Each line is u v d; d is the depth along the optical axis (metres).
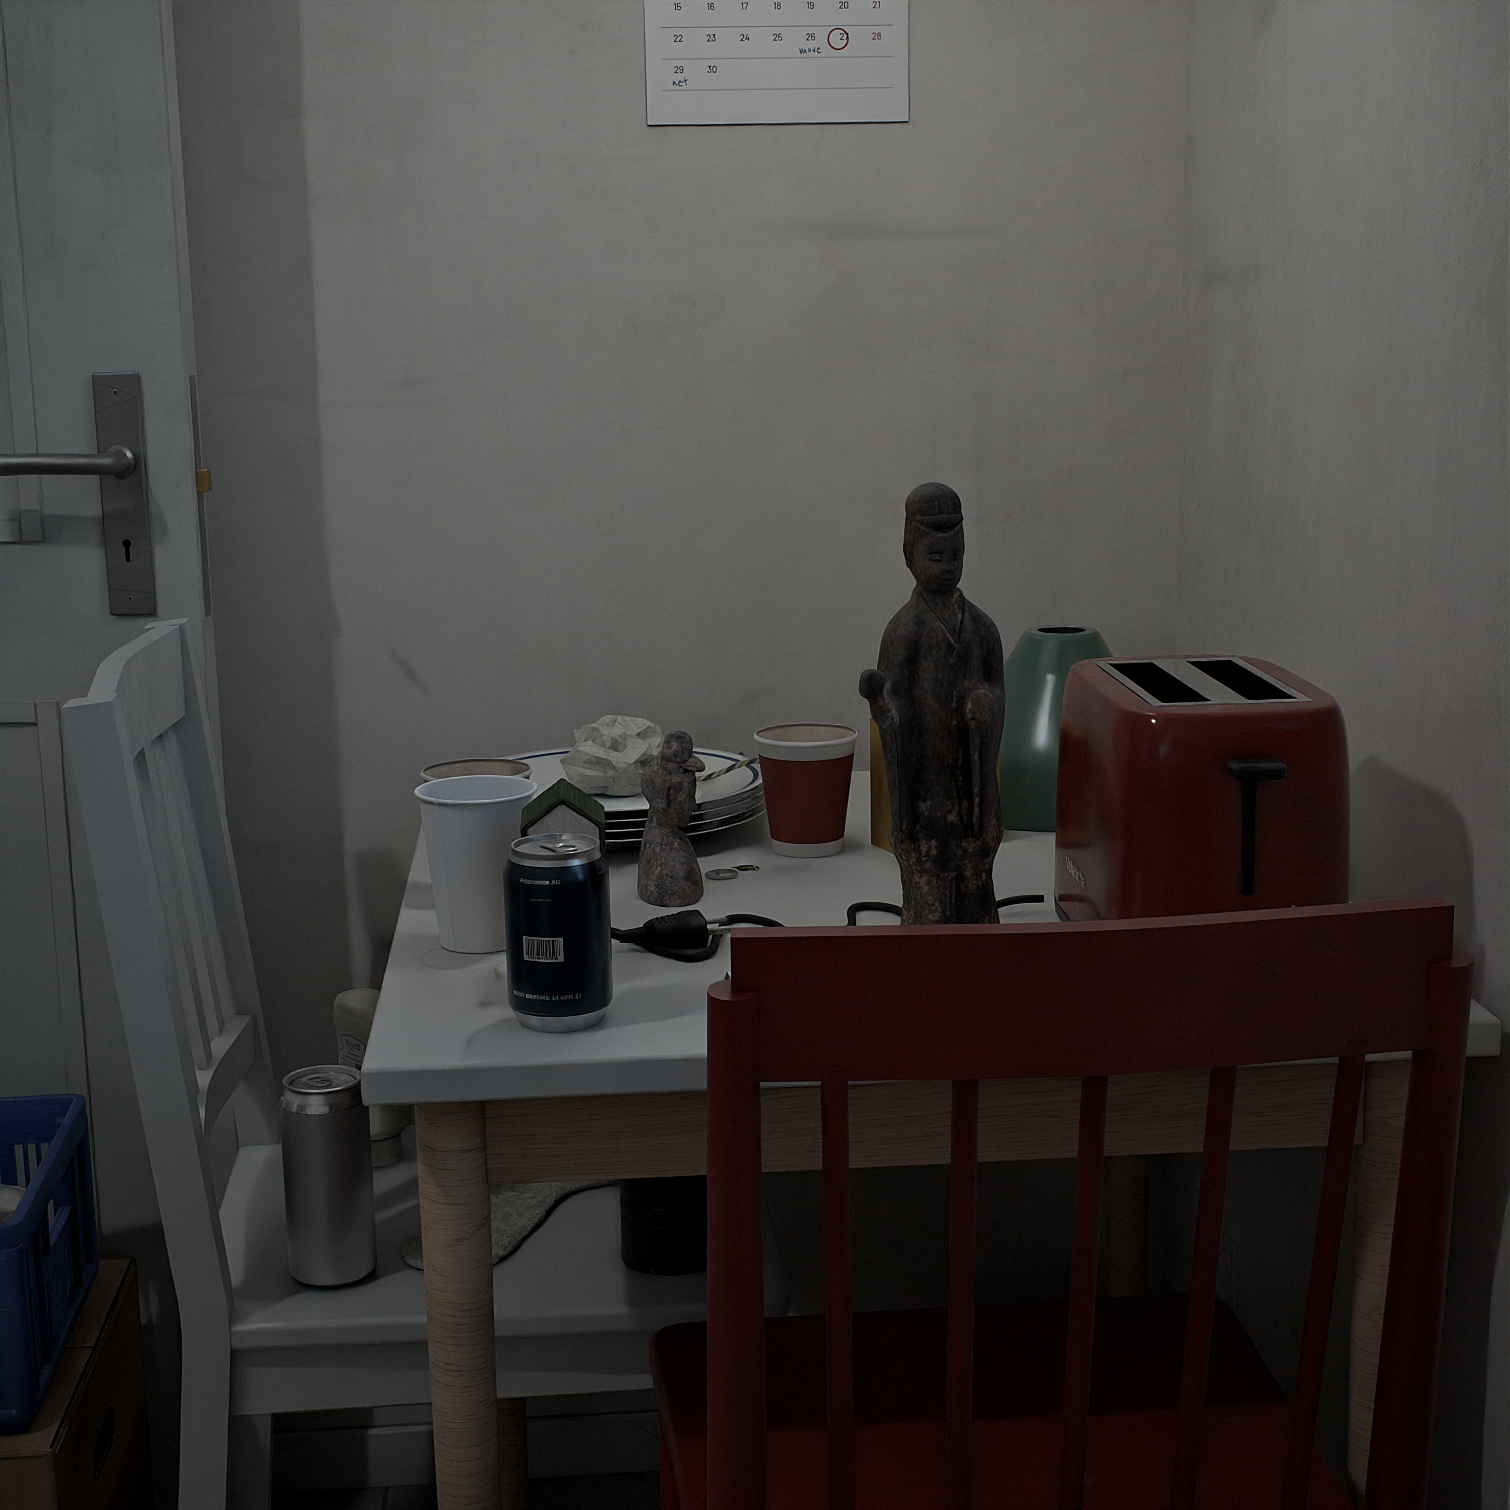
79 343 2.039
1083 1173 1.233
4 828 2.128
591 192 2.181
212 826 2.033
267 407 2.196
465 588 2.245
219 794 2.048
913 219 2.209
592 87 2.162
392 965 1.631
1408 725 1.677
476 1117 1.467
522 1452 2.276
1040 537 2.280
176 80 2.030
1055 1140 1.508
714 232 2.197
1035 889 1.797
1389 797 1.721
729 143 2.182
